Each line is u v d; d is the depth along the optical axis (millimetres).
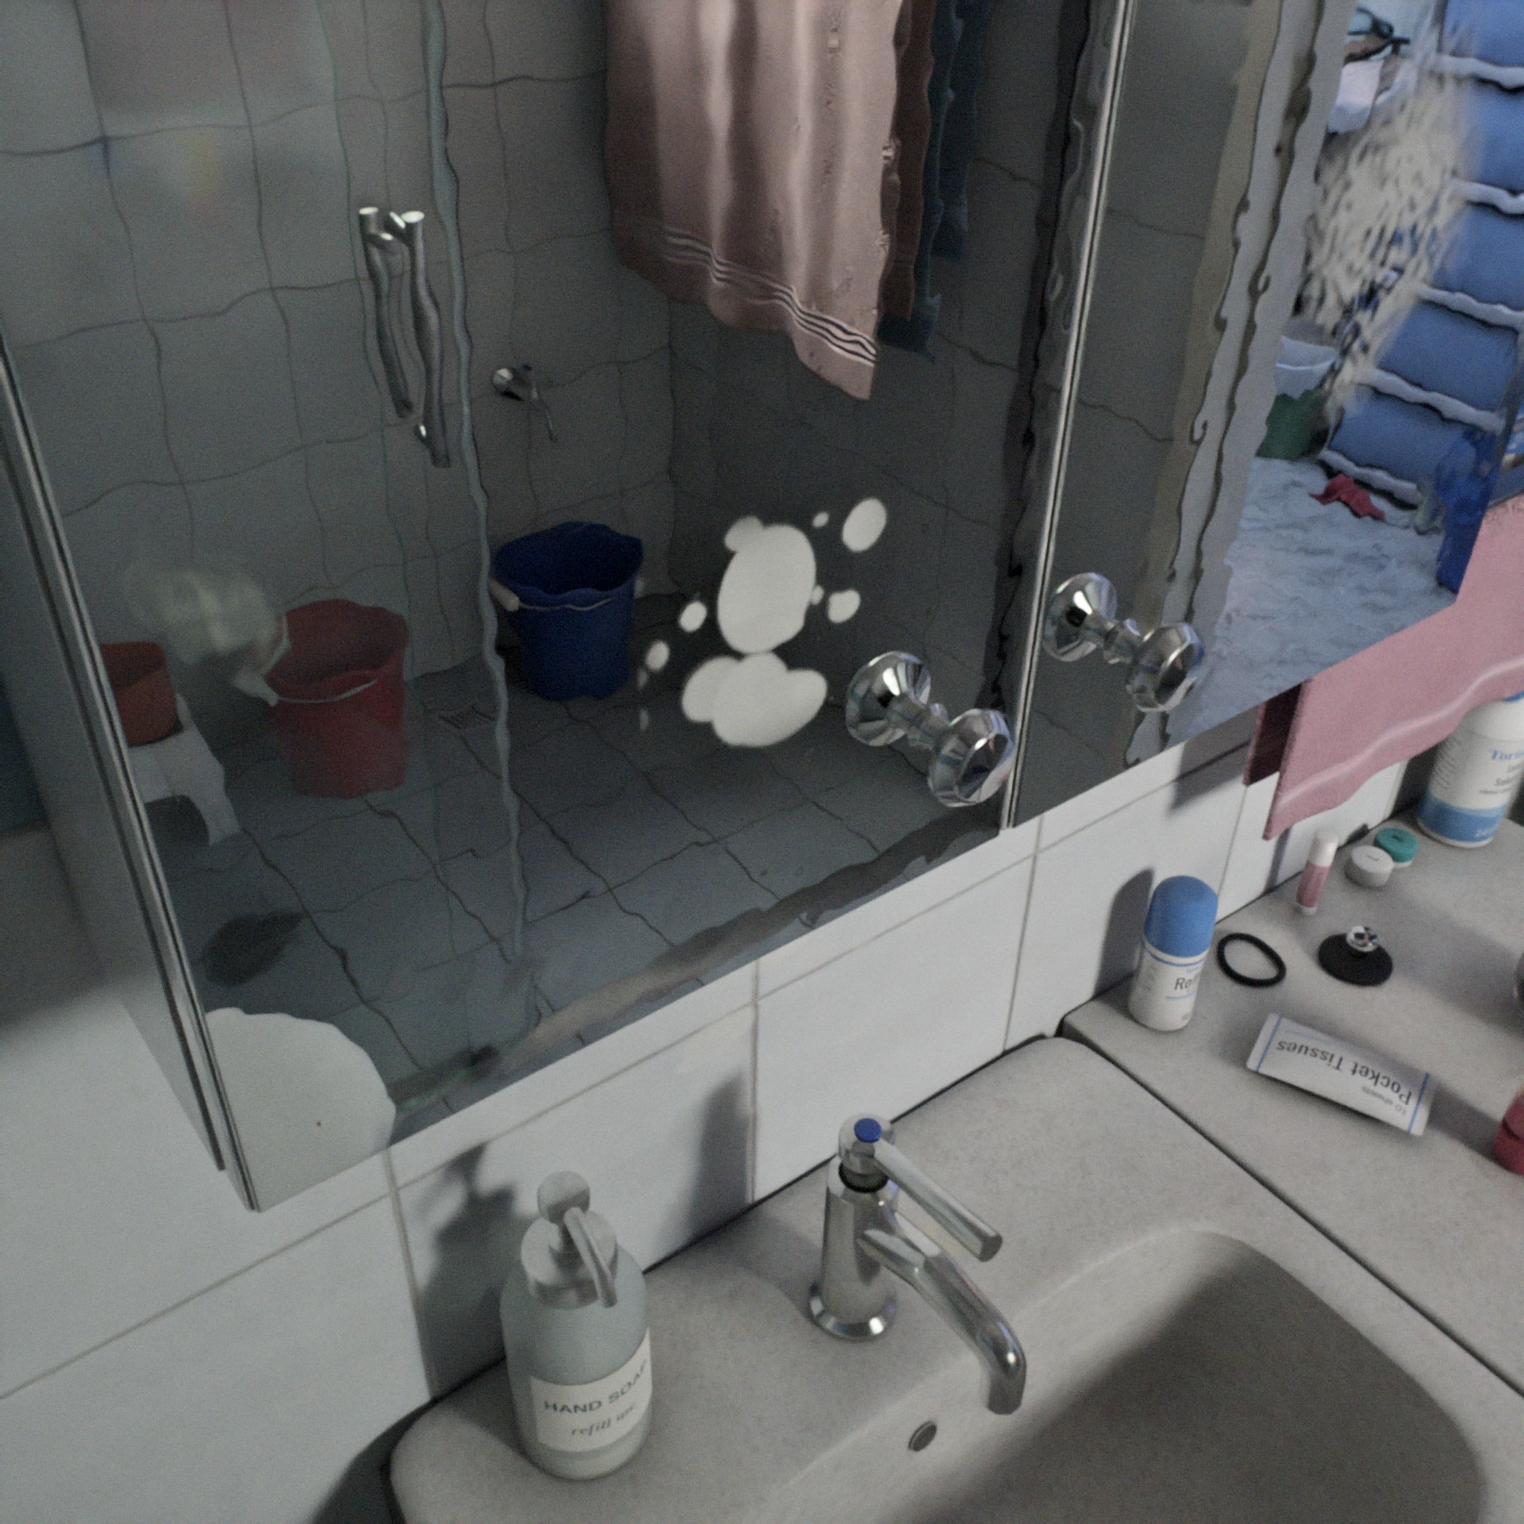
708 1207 840
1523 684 1019
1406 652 884
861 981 821
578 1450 713
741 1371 780
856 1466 771
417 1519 717
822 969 793
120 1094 553
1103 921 959
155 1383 640
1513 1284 828
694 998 737
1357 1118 920
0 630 403
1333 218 493
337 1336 698
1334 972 1016
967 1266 832
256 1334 664
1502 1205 870
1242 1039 971
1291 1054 938
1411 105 488
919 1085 918
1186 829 966
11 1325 576
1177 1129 911
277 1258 648
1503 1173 888
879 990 837
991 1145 900
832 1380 777
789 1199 867
